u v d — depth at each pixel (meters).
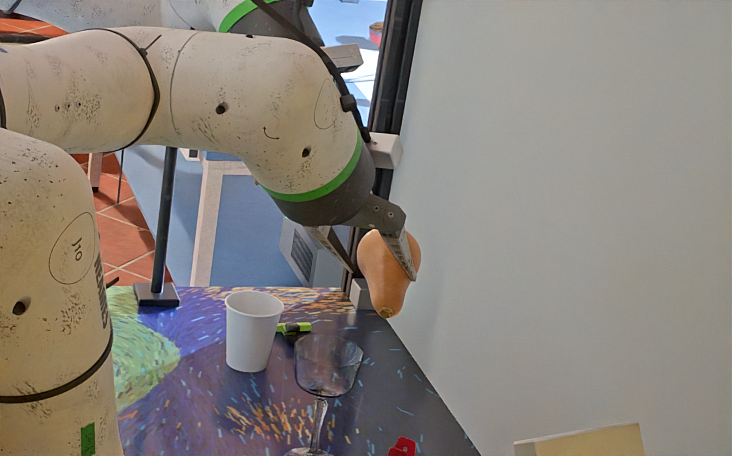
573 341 1.599
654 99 1.446
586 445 0.947
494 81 1.812
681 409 1.387
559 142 1.640
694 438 1.365
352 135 1.256
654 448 1.433
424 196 2.028
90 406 0.876
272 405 1.869
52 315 0.811
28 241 0.774
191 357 1.960
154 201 4.242
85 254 0.813
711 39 1.351
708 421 1.343
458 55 1.923
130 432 1.755
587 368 1.567
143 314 2.060
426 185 2.022
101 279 0.845
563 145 1.631
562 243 1.629
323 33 4.402
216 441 1.765
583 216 1.583
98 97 1.132
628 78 1.496
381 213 1.355
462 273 1.896
